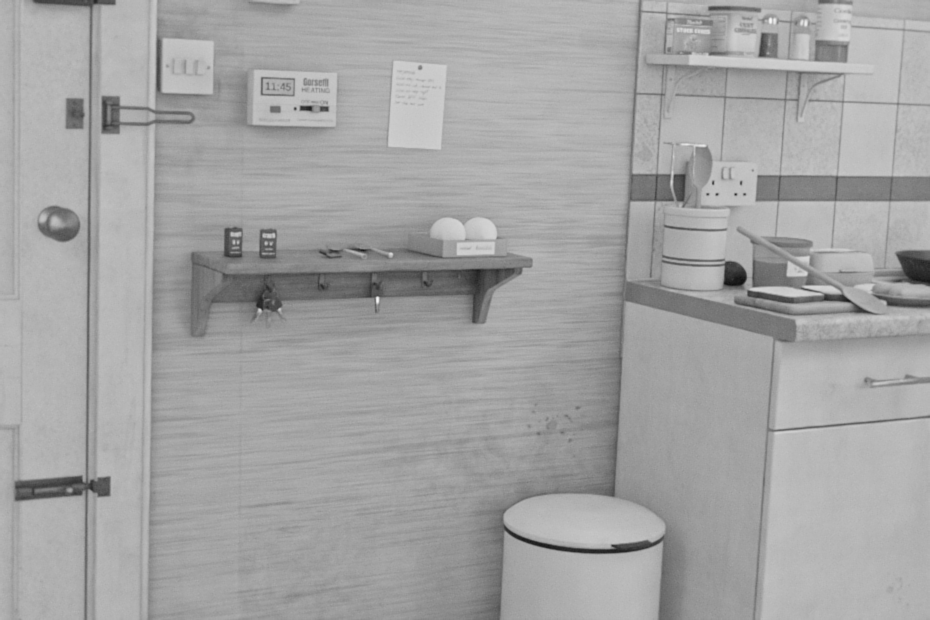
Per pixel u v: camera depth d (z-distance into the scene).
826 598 2.844
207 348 2.692
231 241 2.595
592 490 3.131
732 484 2.827
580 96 2.982
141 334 2.612
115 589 2.655
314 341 2.788
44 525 2.601
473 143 2.885
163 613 2.724
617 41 3.005
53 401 2.578
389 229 2.828
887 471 2.872
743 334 2.787
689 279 2.984
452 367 2.933
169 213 2.625
